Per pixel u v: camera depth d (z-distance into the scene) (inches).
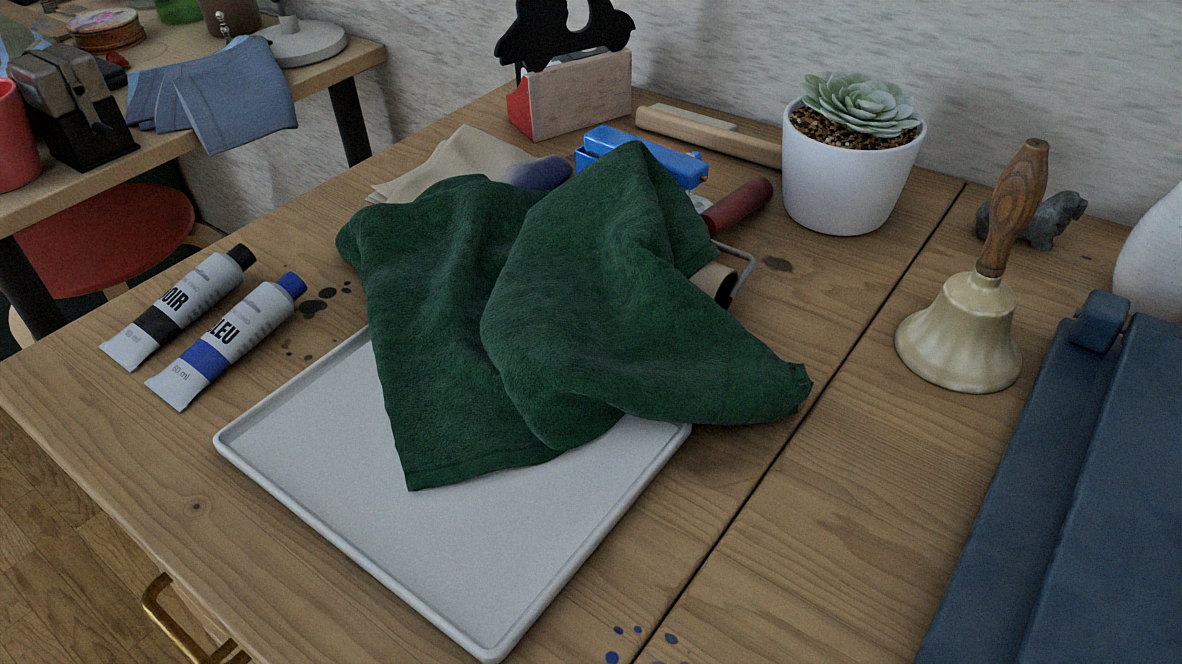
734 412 17.99
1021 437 17.19
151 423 19.57
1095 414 17.59
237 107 36.34
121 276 46.77
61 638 47.57
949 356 19.32
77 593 49.91
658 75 32.85
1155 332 17.79
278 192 62.03
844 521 16.64
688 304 19.61
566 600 15.49
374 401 19.65
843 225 24.07
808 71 28.58
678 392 17.96
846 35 26.96
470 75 40.14
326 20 45.13
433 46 40.64
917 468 17.62
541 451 17.96
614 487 17.35
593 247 21.61
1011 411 18.80
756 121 30.76
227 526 17.12
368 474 17.88
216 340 20.67
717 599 15.38
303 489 17.62
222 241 25.73
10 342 65.01
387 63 43.87
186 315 22.00
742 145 27.98
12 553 52.38
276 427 19.10
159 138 35.14
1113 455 15.41
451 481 17.34
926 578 15.54
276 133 56.68
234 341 20.77
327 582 15.99
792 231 24.91
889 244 24.19
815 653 14.47
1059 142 24.63
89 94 32.00
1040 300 21.89
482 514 16.93
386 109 46.44
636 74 33.54
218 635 27.28
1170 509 14.44
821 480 17.48
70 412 19.97
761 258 23.88
